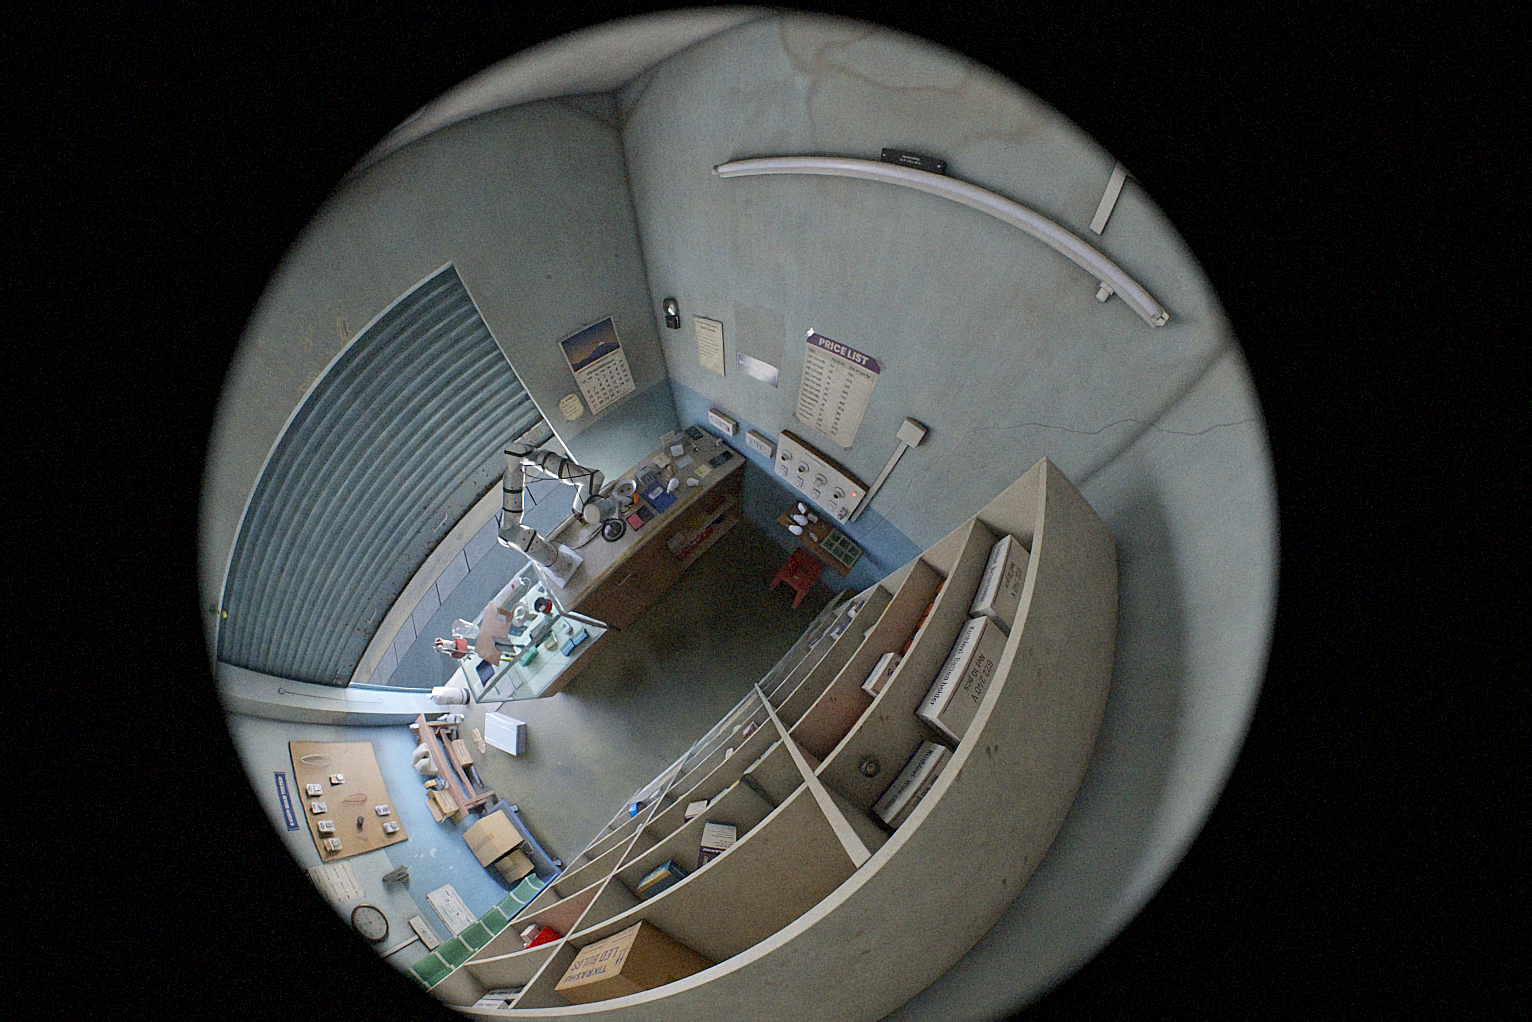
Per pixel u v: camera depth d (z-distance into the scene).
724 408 1.473
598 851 0.734
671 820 0.642
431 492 1.007
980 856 0.095
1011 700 0.157
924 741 0.313
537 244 0.530
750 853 0.259
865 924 0.082
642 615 2.164
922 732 0.326
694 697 1.898
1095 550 0.215
